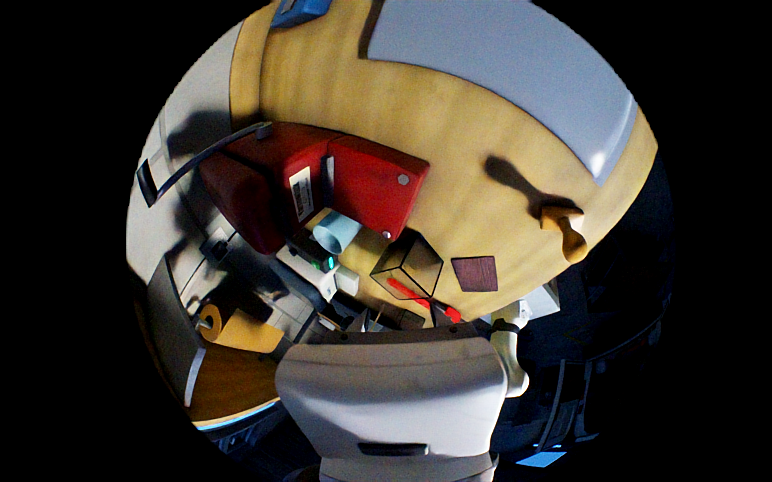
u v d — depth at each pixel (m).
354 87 0.143
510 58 0.059
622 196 0.073
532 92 0.075
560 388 0.853
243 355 0.364
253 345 0.343
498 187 0.172
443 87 0.118
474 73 0.089
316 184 0.194
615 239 0.492
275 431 0.817
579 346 1.765
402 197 0.185
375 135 0.186
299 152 0.143
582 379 0.808
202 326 0.177
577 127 0.070
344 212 0.242
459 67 0.089
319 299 0.432
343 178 0.197
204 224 0.200
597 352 0.869
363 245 0.364
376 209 0.213
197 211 0.169
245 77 0.099
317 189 0.201
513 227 0.197
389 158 0.168
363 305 0.687
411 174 0.161
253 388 0.229
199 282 0.206
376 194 0.196
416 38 0.074
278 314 0.668
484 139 0.143
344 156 0.173
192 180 0.129
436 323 0.160
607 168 0.072
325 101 0.164
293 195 0.163
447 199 0.213
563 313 1.417
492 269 0.262
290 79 0.139
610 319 0.989
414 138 0.173
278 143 0.148
